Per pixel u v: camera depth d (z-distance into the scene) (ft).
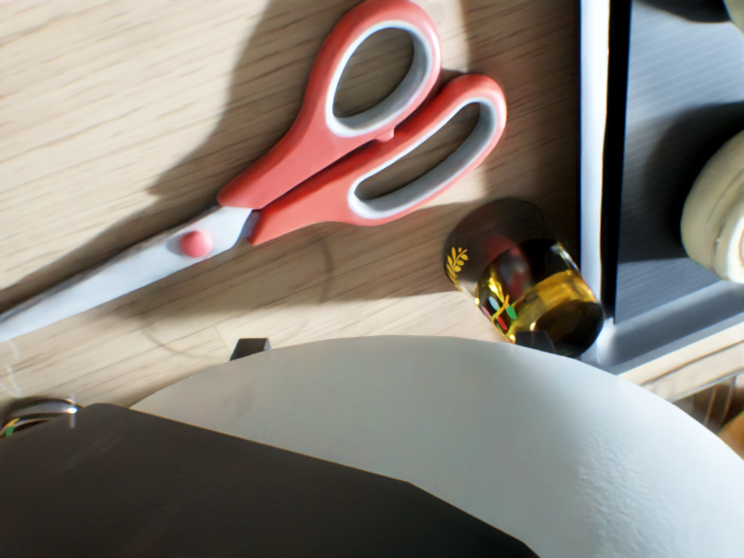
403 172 0.821
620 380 0.197
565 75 0.808
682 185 0.971
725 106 0.900
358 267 0.894
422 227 0.886
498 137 0.784
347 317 0.946
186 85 0.670
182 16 0.629
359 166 0.753
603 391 0.178
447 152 0.823
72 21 0.602
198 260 0.772
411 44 0.720
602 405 0.169
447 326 1.027
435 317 1.005
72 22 0.602
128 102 0.662
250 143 0.732
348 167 0.755
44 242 0.726
